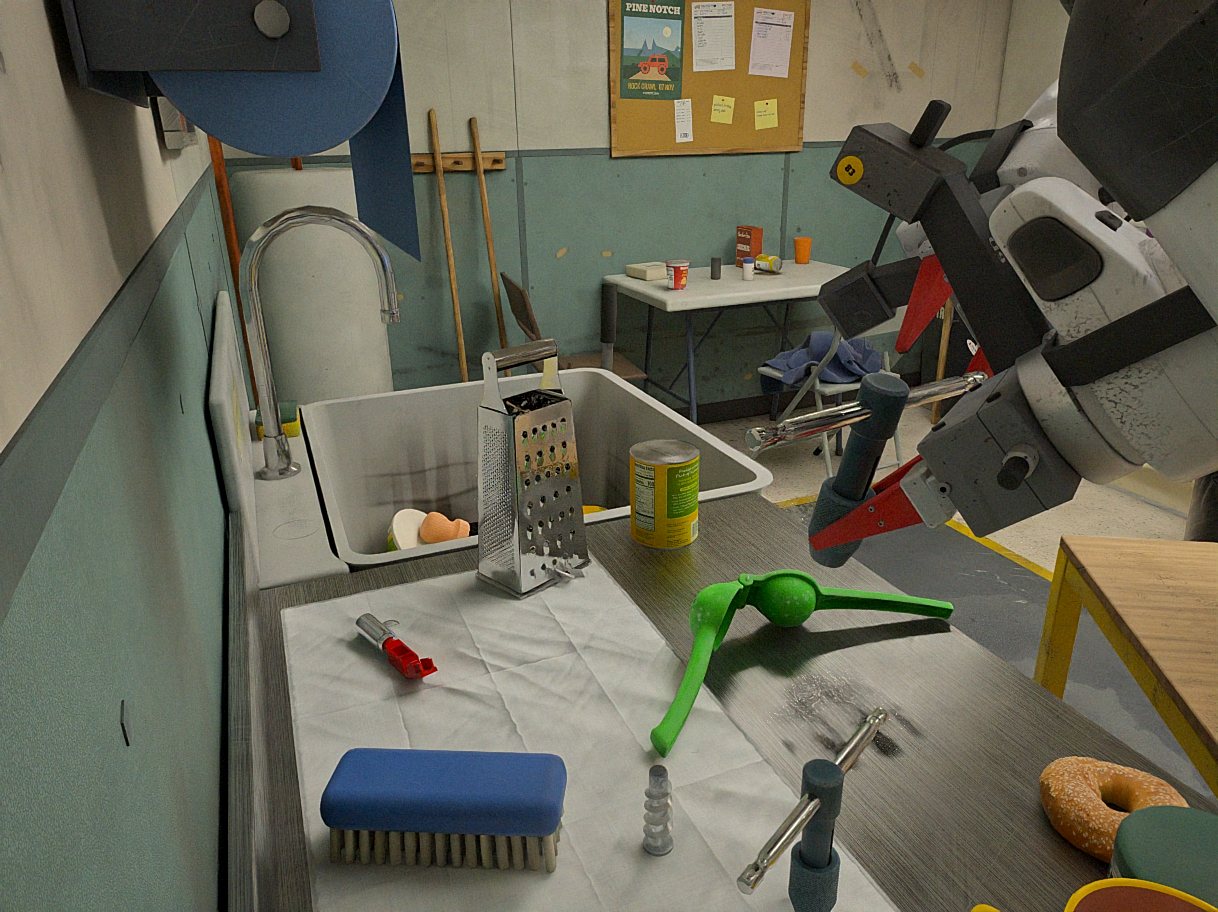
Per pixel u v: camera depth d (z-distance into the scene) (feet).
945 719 2.145
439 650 2.466
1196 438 0.970
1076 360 0.995
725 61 11.267
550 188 10.981
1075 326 1.009
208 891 1.285
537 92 10.528
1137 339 0.945
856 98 12.276
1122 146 0.678
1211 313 0.751
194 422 2.277
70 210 1.137
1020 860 1.733
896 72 12.390
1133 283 0.964
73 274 1.088
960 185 1.144
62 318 0.987
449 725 2.155
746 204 12.147
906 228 1.919
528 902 1.657
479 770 1.753
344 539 3.157
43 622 0.715
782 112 11.831
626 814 1.864
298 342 8.906
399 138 1.597
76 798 0.723
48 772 0.664
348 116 1.458
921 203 1.112
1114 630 3.064
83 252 1.178
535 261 11.222
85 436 0.964
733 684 2.296
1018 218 1.022
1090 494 10.400
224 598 2.283
